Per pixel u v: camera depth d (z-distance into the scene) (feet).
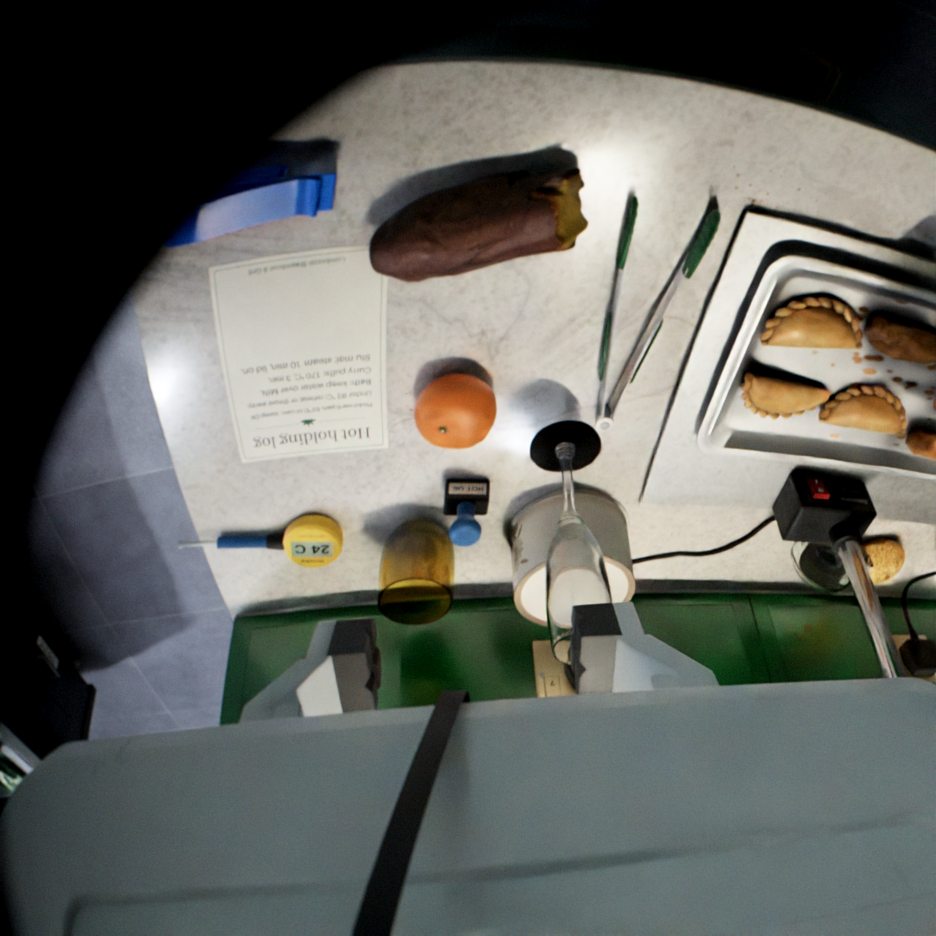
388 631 2.267
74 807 0.235
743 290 1.523
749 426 1.982
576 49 1.079
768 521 2.470
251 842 0.265
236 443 1.419
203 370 1.155
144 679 5.547
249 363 1.217
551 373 1.658
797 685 0.451
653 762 0.368
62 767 0.246
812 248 1.434
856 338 1.676
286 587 2.034
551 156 1.058
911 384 1.935
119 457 3.201
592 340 1.596
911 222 1.424
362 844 0.285
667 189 1.224
